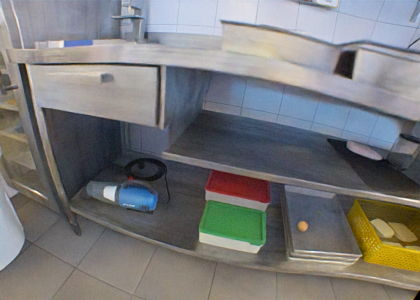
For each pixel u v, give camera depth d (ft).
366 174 1.645
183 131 2.091
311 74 1.013
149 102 1.356
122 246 2.815
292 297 2.255
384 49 0.980
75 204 2.538
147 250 2.841
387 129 2.915
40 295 1.854
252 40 1.151
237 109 3.485
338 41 2.567
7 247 2.037
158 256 2.775
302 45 1.097
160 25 3.098
